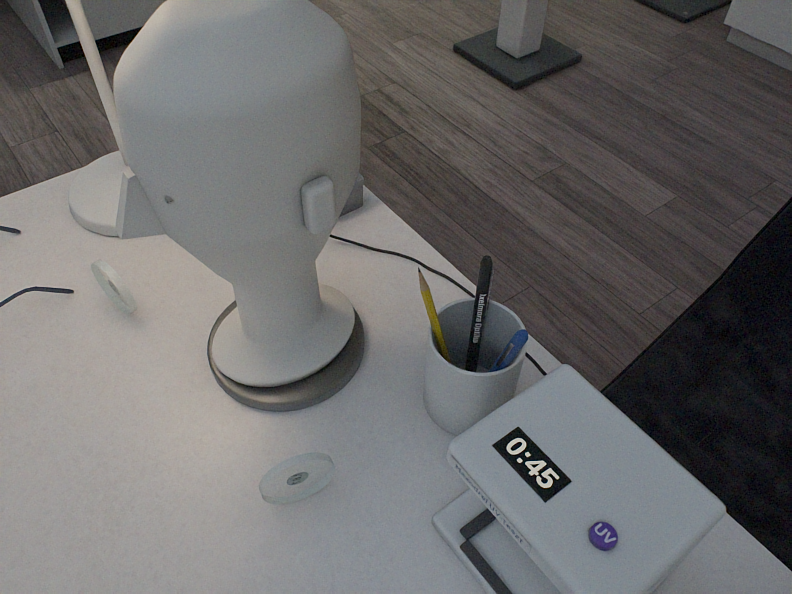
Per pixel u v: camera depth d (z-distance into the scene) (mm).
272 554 511
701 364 988
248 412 594
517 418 449
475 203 1929
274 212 435
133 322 661
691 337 1006
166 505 536
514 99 2293
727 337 1018
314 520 529
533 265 1765
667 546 392
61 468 556
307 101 399
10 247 729
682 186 1990
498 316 563
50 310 670
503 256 1786
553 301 1682
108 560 506
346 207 764
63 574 499
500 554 498
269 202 427
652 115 2237
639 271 1754
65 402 599
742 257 1032
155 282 697
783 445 913
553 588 482
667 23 2671
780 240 991
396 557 510
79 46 2421
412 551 513
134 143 400
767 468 887
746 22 2429
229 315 633
